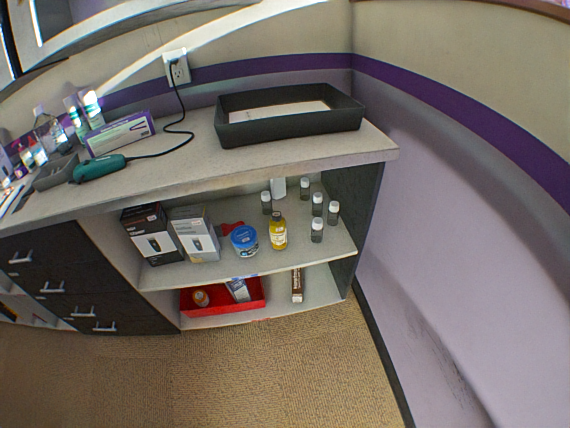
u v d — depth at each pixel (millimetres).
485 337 322
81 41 338
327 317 1051
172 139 569
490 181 316
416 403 556
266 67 700
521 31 156
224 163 447
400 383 684
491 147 299
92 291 626
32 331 905
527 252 240
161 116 735
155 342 981
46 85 522
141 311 746
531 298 222
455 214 424
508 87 226
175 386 815
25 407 492
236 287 901
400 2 387
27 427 396
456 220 423
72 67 525
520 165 243
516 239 265
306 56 694
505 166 275
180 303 937
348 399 742
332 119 480
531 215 231
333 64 724
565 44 93
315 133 500
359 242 723
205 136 555
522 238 252
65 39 292
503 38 195
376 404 702
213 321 964
